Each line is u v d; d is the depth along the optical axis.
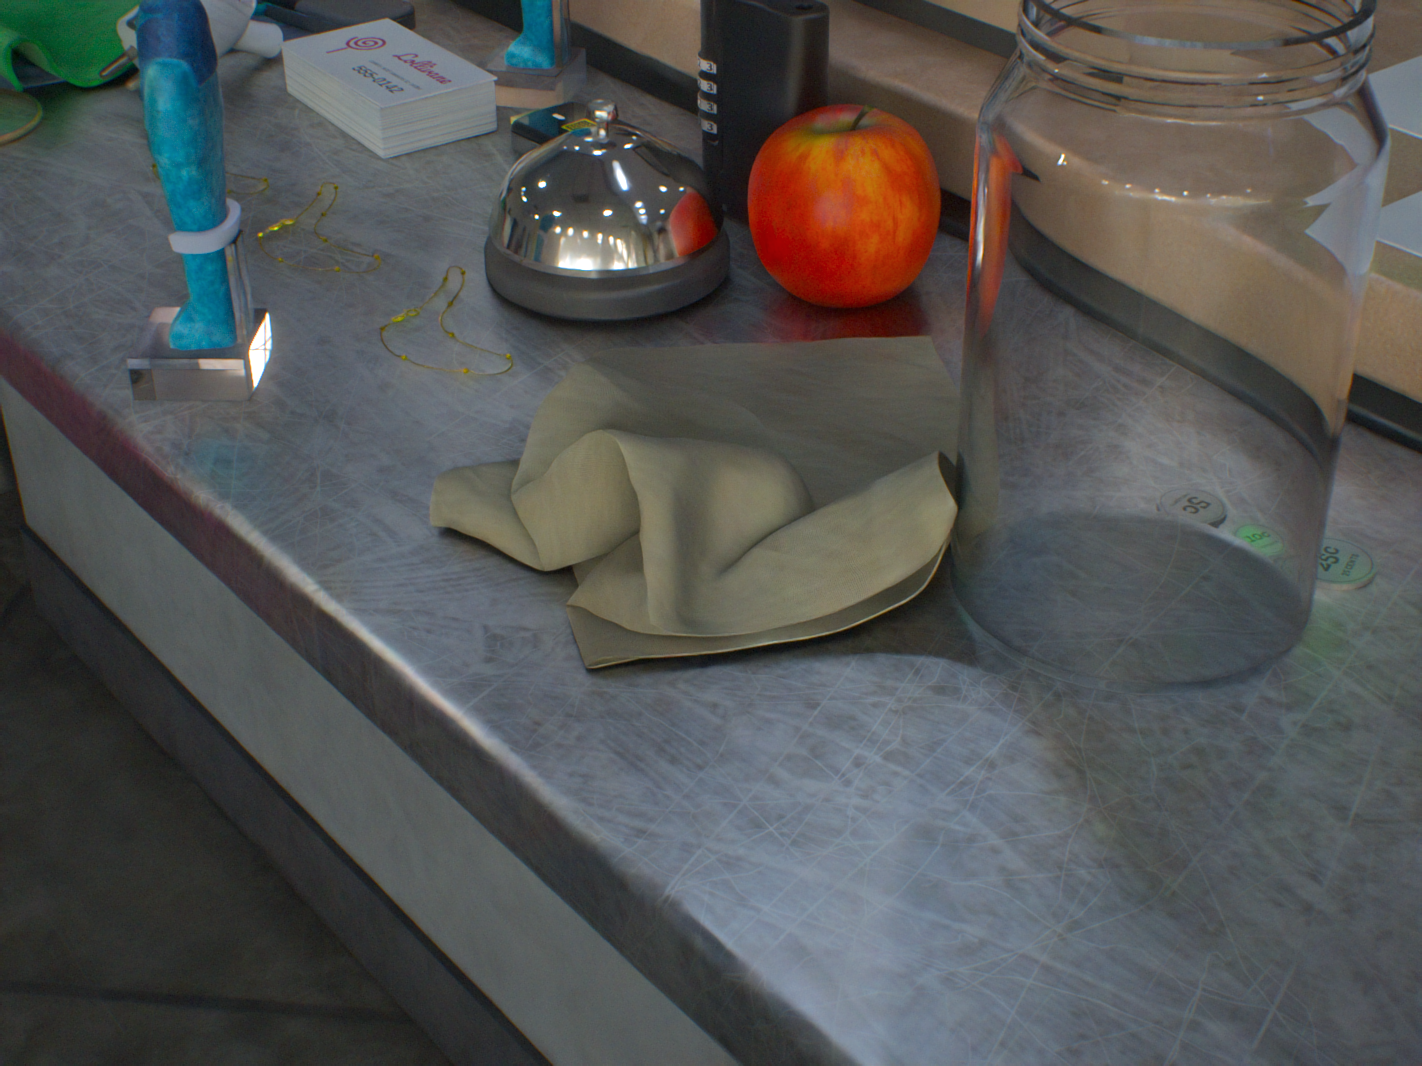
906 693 0.529
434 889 1.490
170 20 0.597
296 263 0.743
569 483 0.564
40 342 0.694
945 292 0.720
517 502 0.573
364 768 1.518
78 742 1.888
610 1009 1.320
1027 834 0.483
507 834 0.516
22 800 1.820
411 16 0.941
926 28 0.814
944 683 0.532
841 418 0.644
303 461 0.627
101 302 0.718
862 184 0.672
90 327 0.702
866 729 0.516
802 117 0.704
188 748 1.817
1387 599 0.562
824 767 0.504
